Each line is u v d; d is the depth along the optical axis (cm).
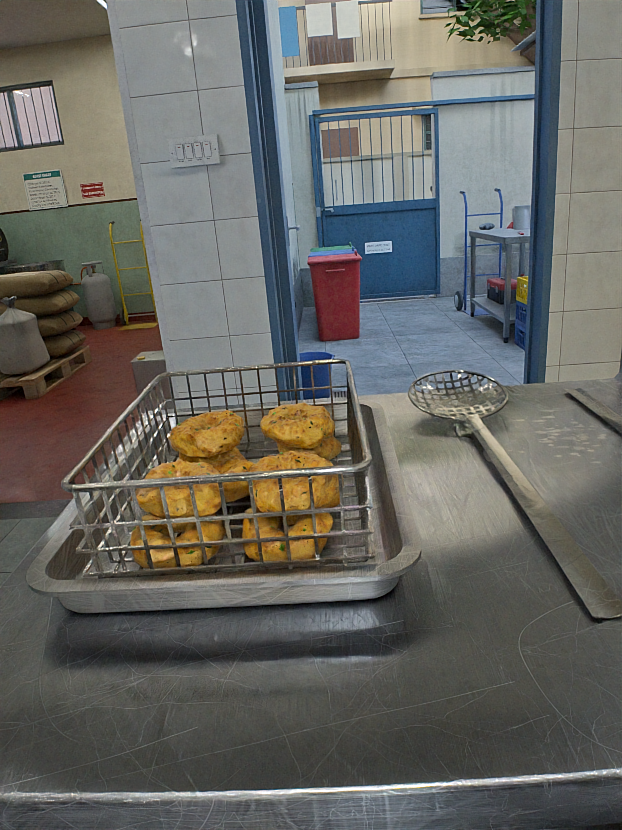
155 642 36.2
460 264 633.9
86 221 621.5
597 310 196.4
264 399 210.0
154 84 172.5
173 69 170.9
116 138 590.4
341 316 475.2
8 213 618.7
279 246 204.9
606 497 48.4
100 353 513.3
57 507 237.1
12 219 621.0
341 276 461.5
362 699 30.8
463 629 35.2
